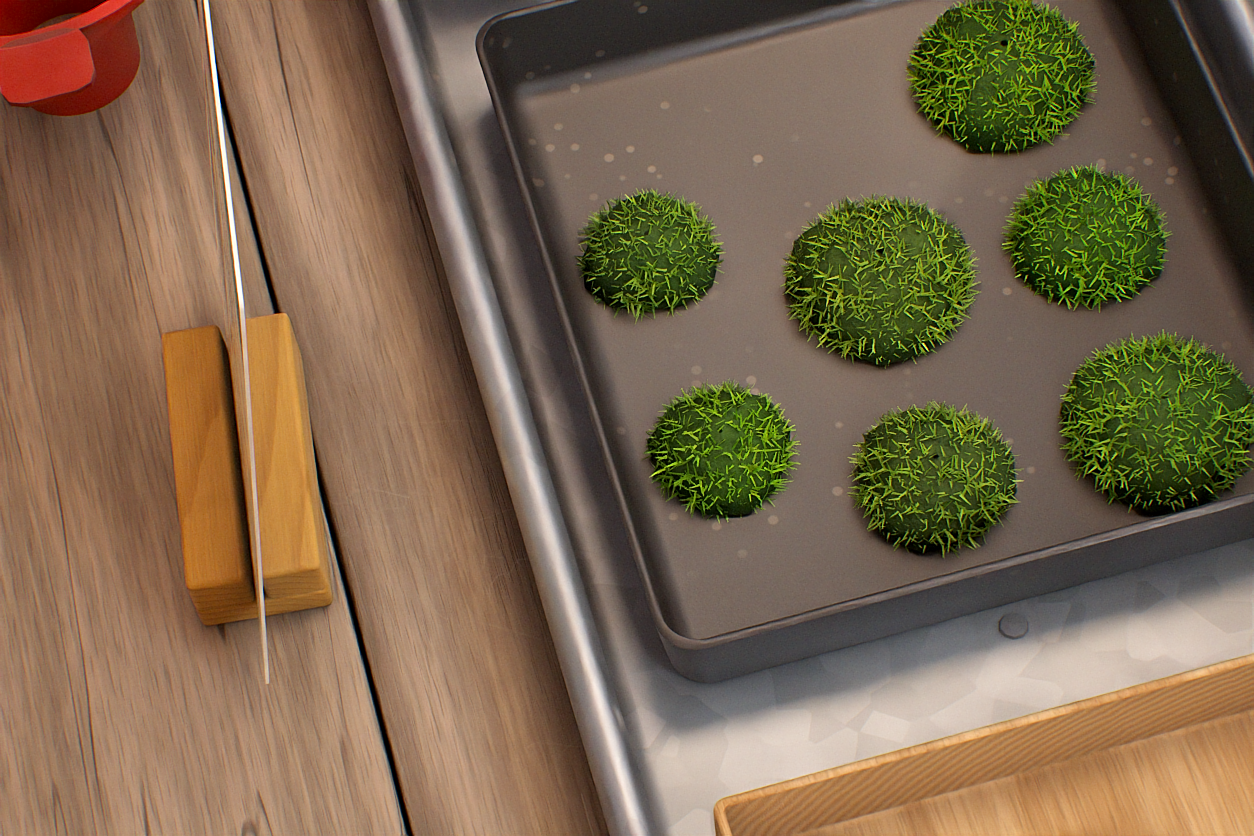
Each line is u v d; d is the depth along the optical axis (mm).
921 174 936
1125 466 866
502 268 933
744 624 863
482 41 927
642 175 942
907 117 947
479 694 866
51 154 971
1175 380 872
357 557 891
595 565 880
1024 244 910
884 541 873
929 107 945
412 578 886
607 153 947
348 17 991
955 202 930
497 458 905
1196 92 913
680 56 962
